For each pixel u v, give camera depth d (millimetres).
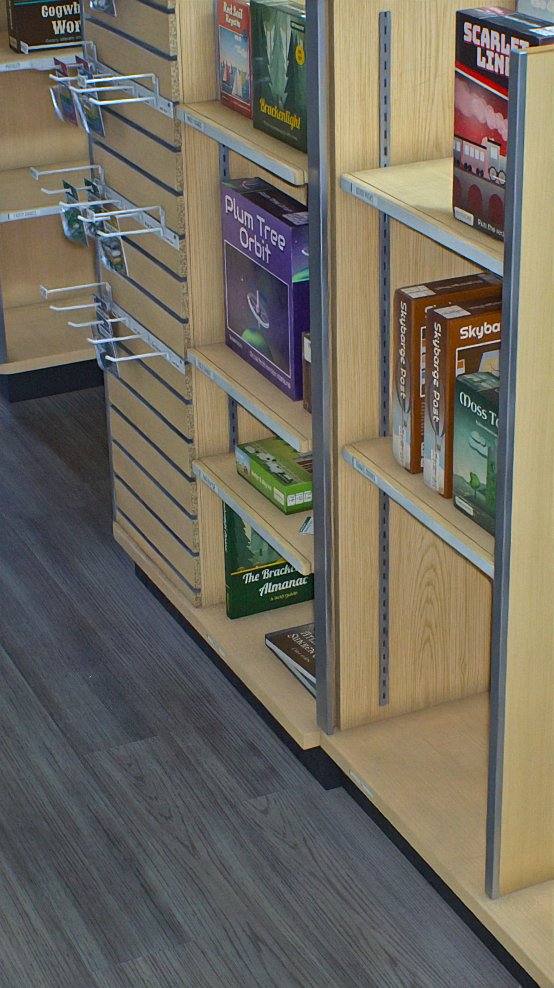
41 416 4744
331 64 2704
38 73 4894
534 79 2257
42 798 3233
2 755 3356
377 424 2965
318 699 3162
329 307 2869
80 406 4798
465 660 3229
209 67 3162
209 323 3347
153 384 3529
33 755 3354
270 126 2955
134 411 3661
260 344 3199
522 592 2557
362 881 3006
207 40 3143
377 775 3051
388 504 3028
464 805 2971
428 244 2879
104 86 3444
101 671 3611
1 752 3365
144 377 3567
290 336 3071
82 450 4550
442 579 3140
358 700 3162
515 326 2380
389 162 2790
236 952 2855
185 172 3217
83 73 3371
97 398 4843
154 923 2922
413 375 2775
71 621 3790
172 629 3752
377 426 2966
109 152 3496
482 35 2397
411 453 2831
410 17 2719
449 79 2785
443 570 3134
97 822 3166
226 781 3267
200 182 3236
